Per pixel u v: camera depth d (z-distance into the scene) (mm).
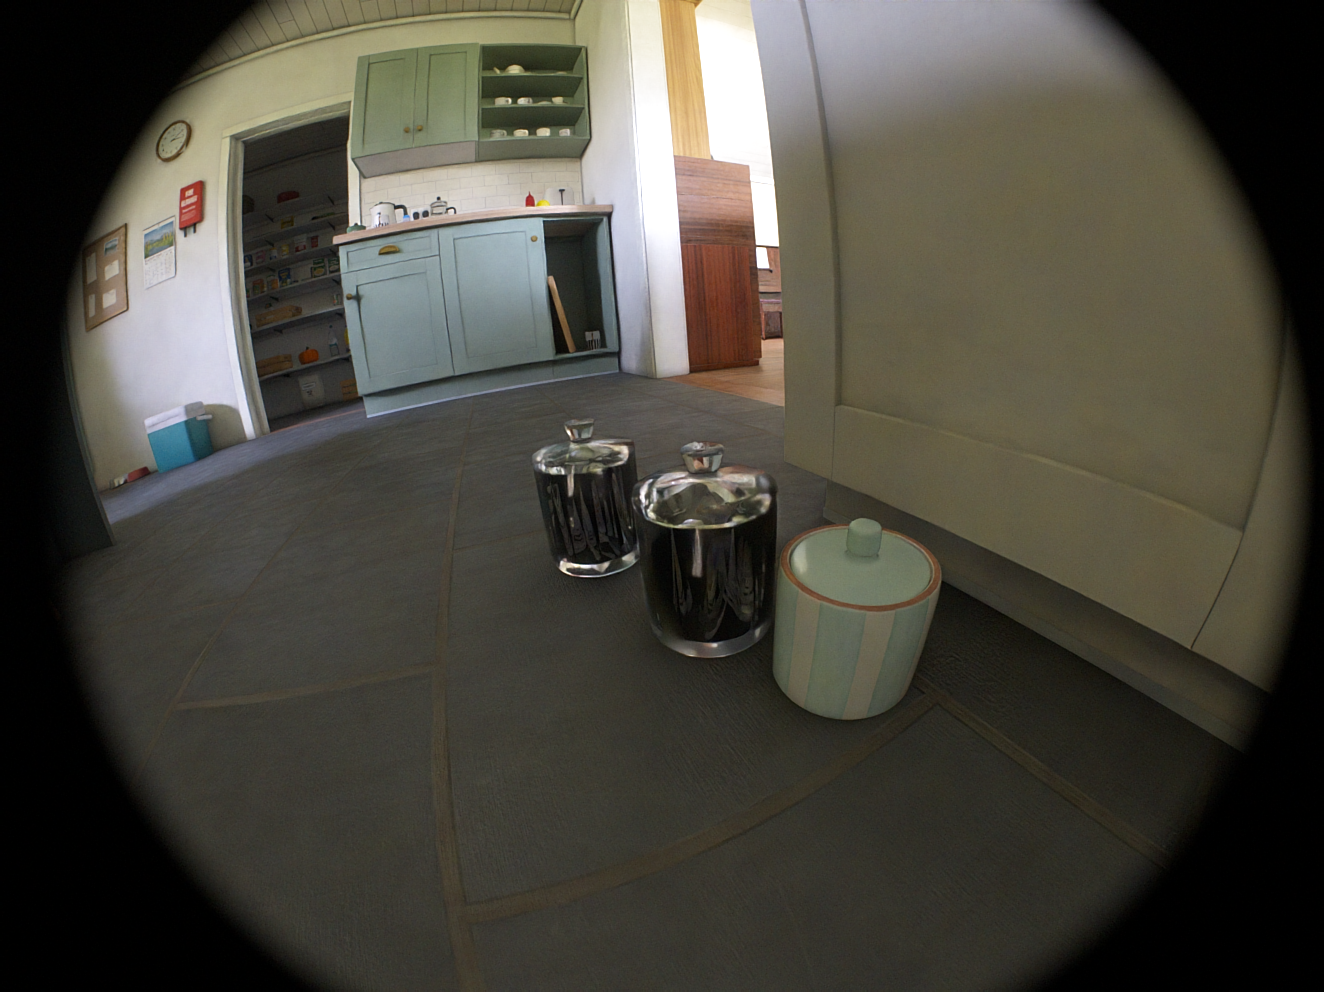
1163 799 90
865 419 317
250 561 434
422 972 80
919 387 271
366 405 1758
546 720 238
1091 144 109
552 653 300
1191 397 106
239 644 271
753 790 185
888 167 232
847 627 195
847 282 305
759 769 198
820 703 220
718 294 1922
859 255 285
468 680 269
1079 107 103
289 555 454
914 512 289
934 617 294
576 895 132
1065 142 121
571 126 2113
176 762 130
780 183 325
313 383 3091
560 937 111
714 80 3407
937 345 248
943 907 102
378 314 1619
